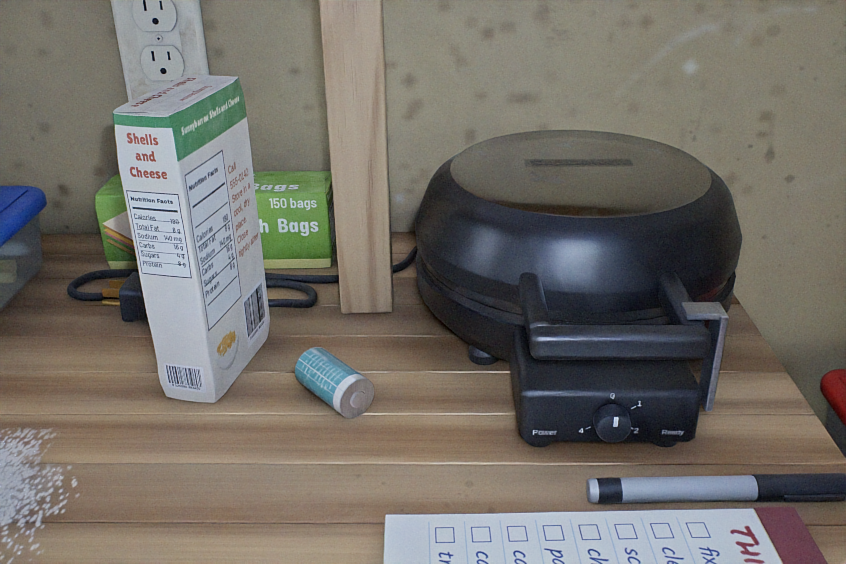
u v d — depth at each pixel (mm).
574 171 520
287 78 671
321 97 677
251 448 459
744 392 500
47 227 736
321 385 481
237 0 644
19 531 404
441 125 686
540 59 659
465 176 520
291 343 559
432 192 530
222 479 436
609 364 448
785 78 662
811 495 406
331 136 533
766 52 653
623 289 458
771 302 755
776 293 751
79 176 713
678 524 390
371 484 431
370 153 539
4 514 415
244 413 489
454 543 381
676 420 433
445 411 487
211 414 489
